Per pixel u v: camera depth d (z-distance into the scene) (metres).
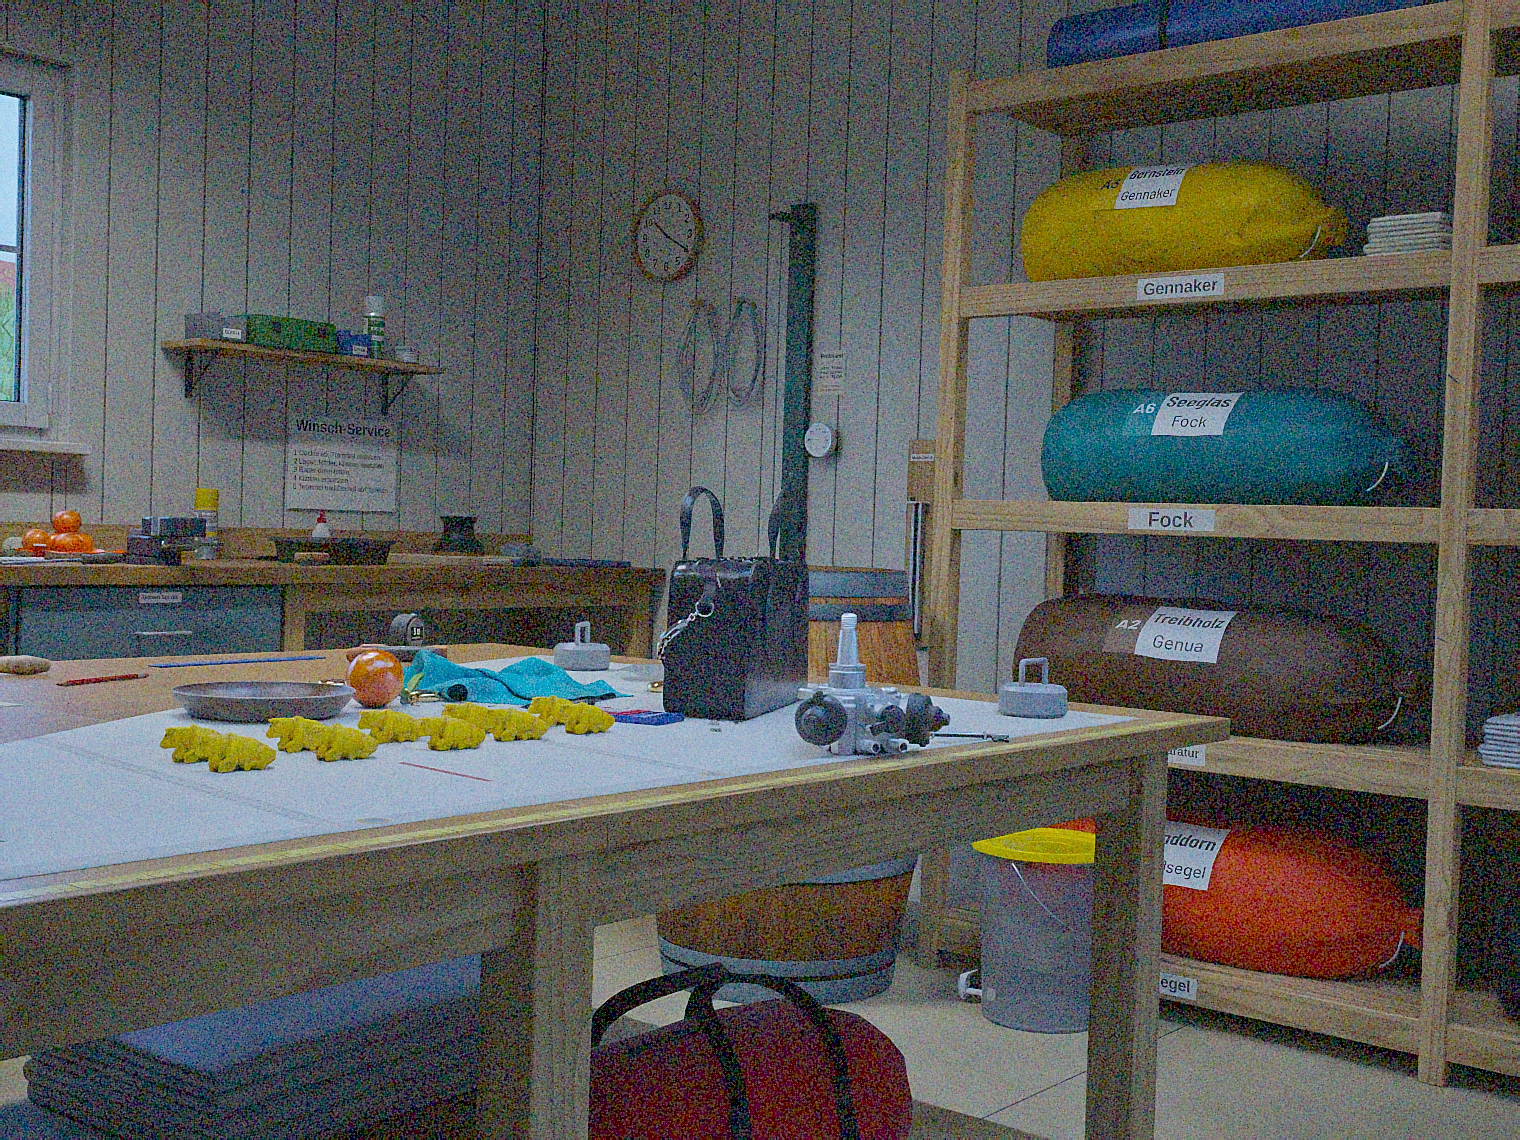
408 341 5.411
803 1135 1.979
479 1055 1.472
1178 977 3.677
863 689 1.840
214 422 4.890
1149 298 3.725
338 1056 2.348
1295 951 3.611
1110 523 3.783
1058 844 3.731
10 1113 2.405
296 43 5.053
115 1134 2.327
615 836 1.409
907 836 1.881
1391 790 3.391
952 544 4.053
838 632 3.702
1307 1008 3.498
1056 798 2.131
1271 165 3.782
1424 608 3.937
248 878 1.140
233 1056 2.239
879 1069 2.098
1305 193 3.720
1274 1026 3.701
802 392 5.052
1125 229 3.832
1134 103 4.094
